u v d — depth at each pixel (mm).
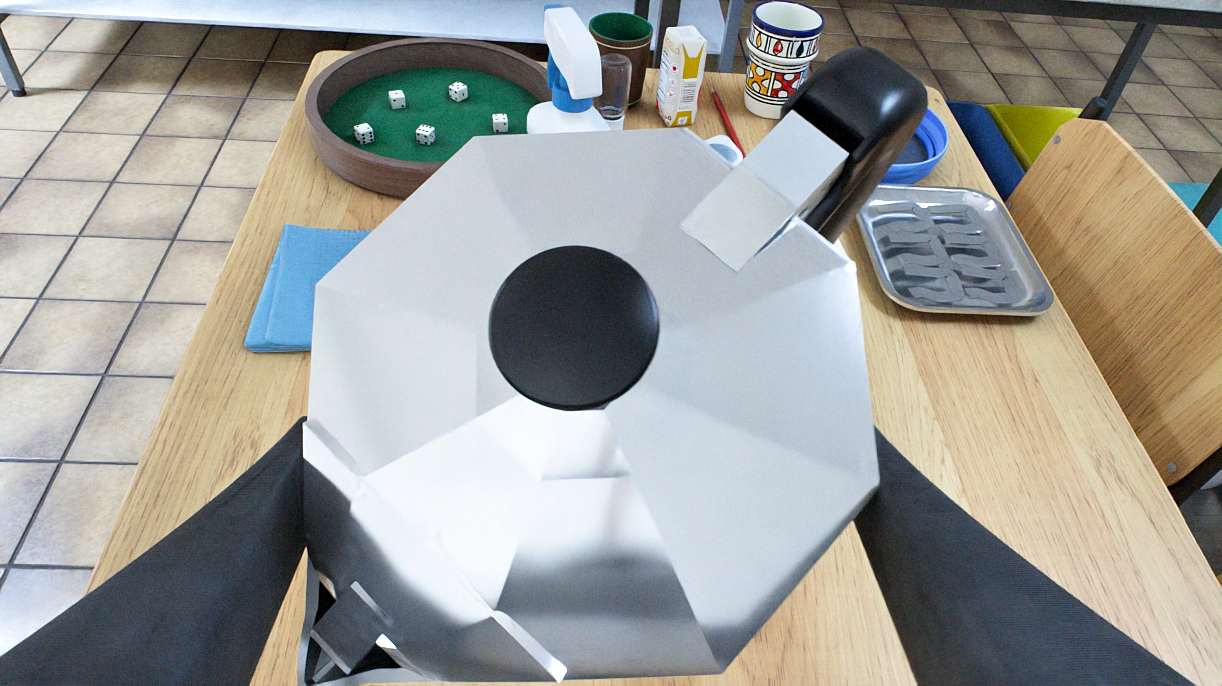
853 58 147
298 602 572
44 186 2018
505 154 146
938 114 1098
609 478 125
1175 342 852
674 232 138
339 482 131
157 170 2095
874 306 828
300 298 756
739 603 126
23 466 1484
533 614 125
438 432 129
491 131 969
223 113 2291
